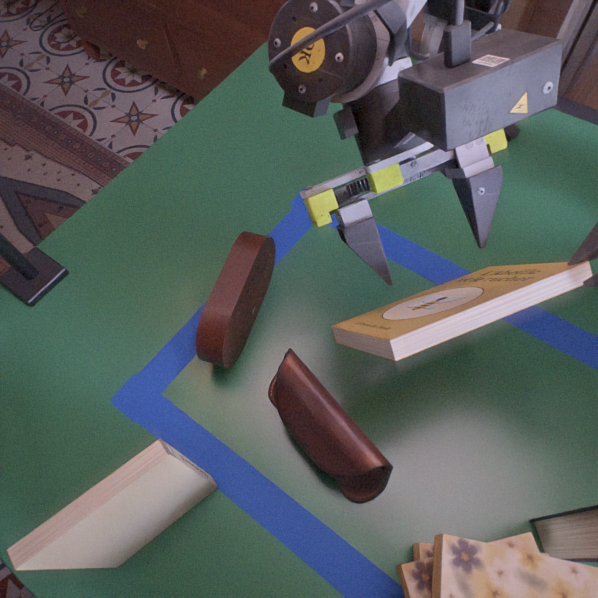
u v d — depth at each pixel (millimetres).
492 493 496
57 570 486
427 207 659
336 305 600
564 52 1563
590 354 556
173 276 631
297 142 724
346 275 618
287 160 709
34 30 2342
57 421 553
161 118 2060
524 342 566
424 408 538
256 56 813
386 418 535
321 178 691
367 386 552
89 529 364
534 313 582
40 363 585
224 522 496
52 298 625
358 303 600
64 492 518
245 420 542
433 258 623
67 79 2191
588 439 515
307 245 642
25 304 623
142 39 1864
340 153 710
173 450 383
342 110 373
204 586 473
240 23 1494
